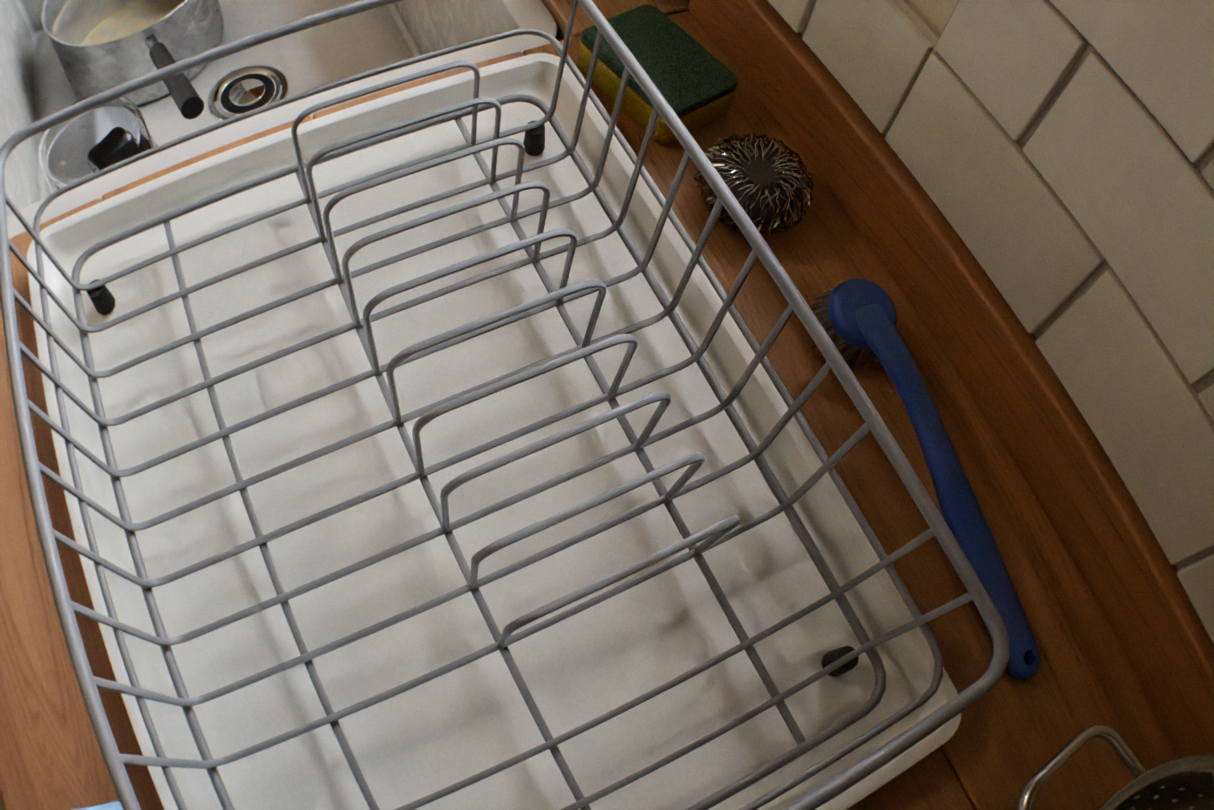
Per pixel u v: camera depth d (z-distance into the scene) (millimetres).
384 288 475
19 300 322
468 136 504
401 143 521
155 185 464
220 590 390
